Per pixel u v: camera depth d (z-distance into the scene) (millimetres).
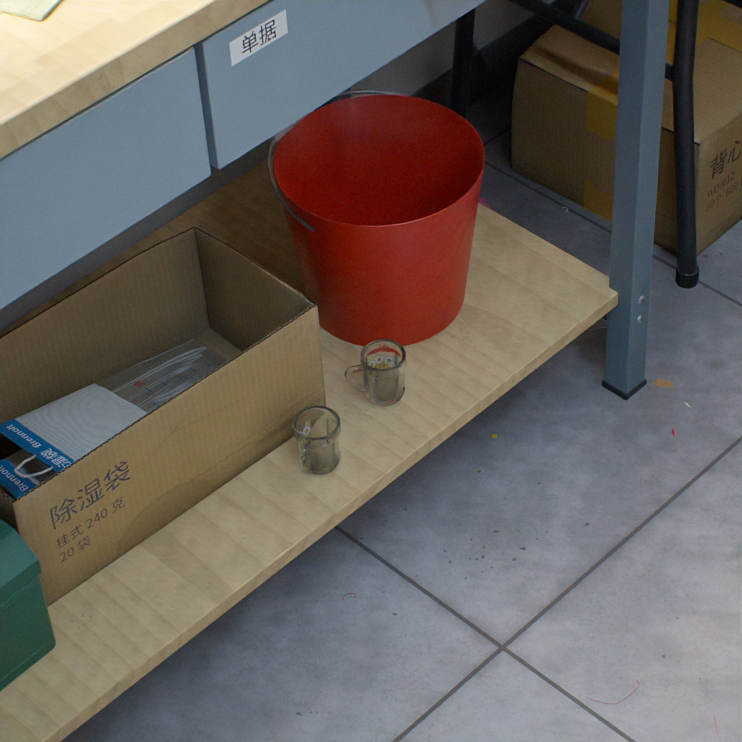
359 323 2208
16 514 1891
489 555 2223
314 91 1648
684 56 2304
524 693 2086
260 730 2067
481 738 2048
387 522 2265
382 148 2284
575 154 2597
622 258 2247
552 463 2319
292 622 2168
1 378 2070
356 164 2291
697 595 2170
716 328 2470
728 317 2483
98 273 2351
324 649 2139
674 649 2119
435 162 2271
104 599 1995
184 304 2218
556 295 2288
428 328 2229
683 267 2506
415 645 2138
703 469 2302
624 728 2049
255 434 2091
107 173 1513
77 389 2162
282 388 2084
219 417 2032
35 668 1937
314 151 2252
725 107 2478
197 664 2132
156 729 2074
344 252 2120
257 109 1606
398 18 1684
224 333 2248
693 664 2104
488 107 2813
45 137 1447
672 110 2479
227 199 2439
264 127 1623
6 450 2130
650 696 2077
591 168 2589
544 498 2281
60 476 1904
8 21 1493
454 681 2101
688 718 2055
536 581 2194
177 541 2046
